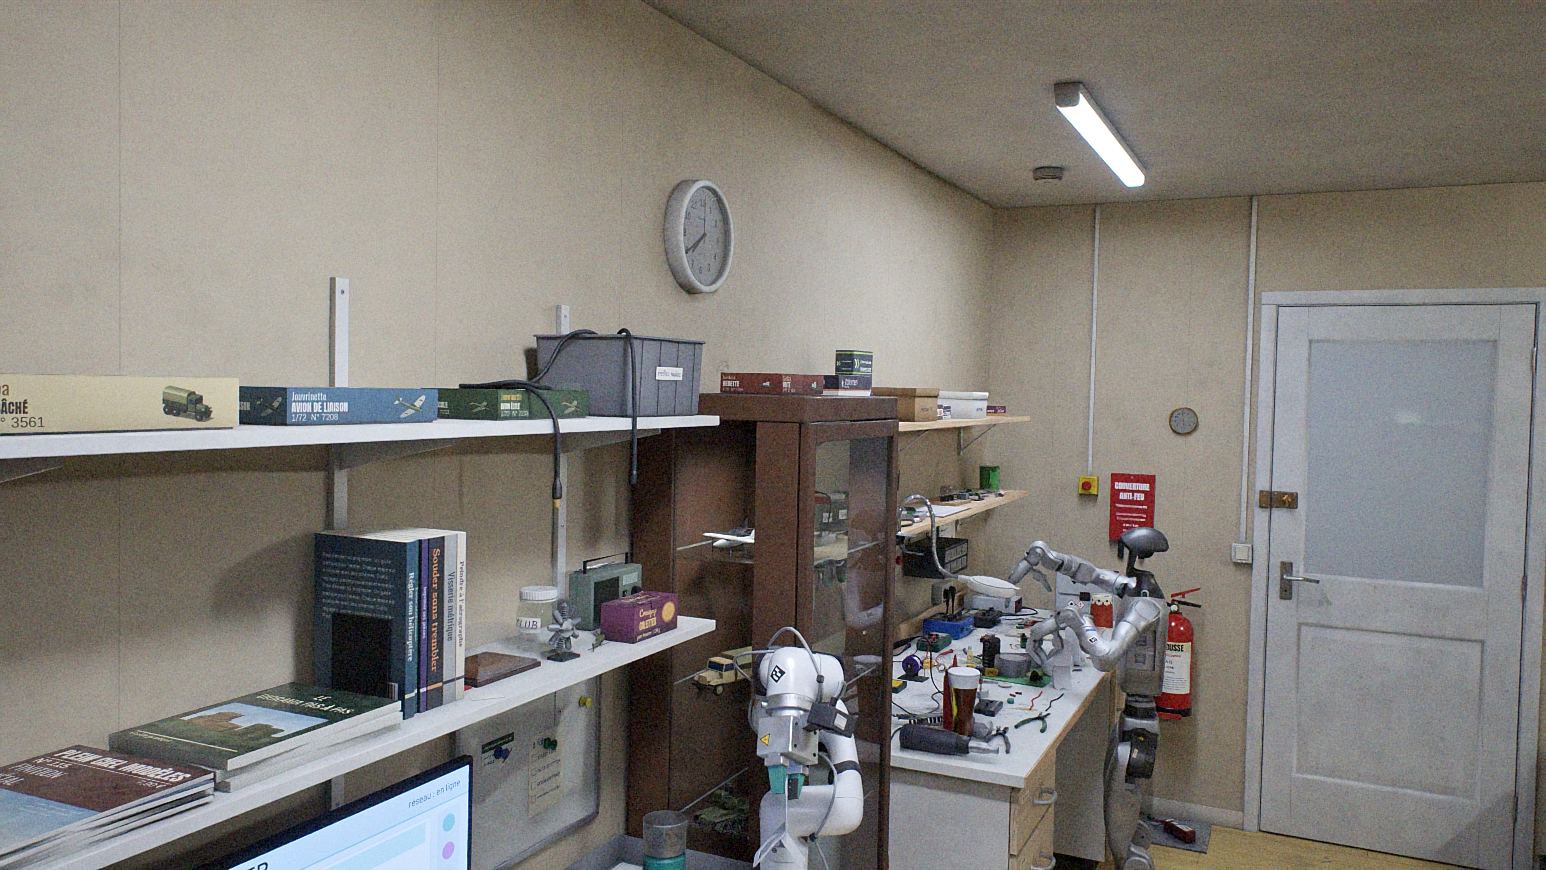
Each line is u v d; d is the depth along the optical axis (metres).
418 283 1.777
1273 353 4.419
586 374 1.943
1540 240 4.050
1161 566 4.624
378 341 1.705
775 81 2.906
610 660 1.842
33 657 1.261
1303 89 2.893
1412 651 4.254
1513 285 4.087
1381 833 4.308
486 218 1.917
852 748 1.976
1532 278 4.063
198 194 1.425
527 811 2.058
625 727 2.365
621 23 2.263
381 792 1.487
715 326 2.660
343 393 1.383
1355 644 4.334
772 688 1.817
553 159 2.078
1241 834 4.464
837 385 2.784
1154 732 3.318
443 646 1.560
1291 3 2.264
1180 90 2.925
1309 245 4.366
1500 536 4.123
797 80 2.902
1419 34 2.442
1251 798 4.485
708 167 2.604
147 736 1.294
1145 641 3.297
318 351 1.604
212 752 1.243
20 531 1.243
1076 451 4.760
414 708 1.518
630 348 1.879
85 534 1.309
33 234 1.245
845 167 3.352
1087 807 3.984
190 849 1.447
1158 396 4.615
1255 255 4.438
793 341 3.060
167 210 1.388
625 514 2.337
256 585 1.523
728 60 2.674
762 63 2.756
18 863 1.017
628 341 1.905
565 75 2.102
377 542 1.505
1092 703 3.969
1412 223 4.218
